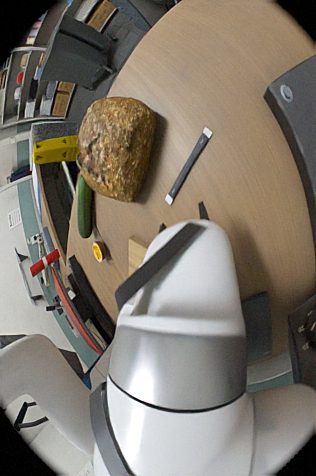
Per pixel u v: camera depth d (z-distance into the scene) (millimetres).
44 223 825
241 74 90
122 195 181
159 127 169
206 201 176
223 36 70
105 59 711
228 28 58
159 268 56
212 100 124
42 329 630
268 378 157
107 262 350
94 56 581
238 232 166
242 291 188
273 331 174
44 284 809
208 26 69
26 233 757
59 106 1124
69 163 1313
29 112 653
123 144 137
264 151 115
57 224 1117
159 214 219
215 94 119
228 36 66
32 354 54
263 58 59
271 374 157
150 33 103
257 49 56
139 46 121
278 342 173
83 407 66
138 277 57
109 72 897
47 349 78
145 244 246
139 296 69
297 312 94
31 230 820
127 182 169
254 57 66
